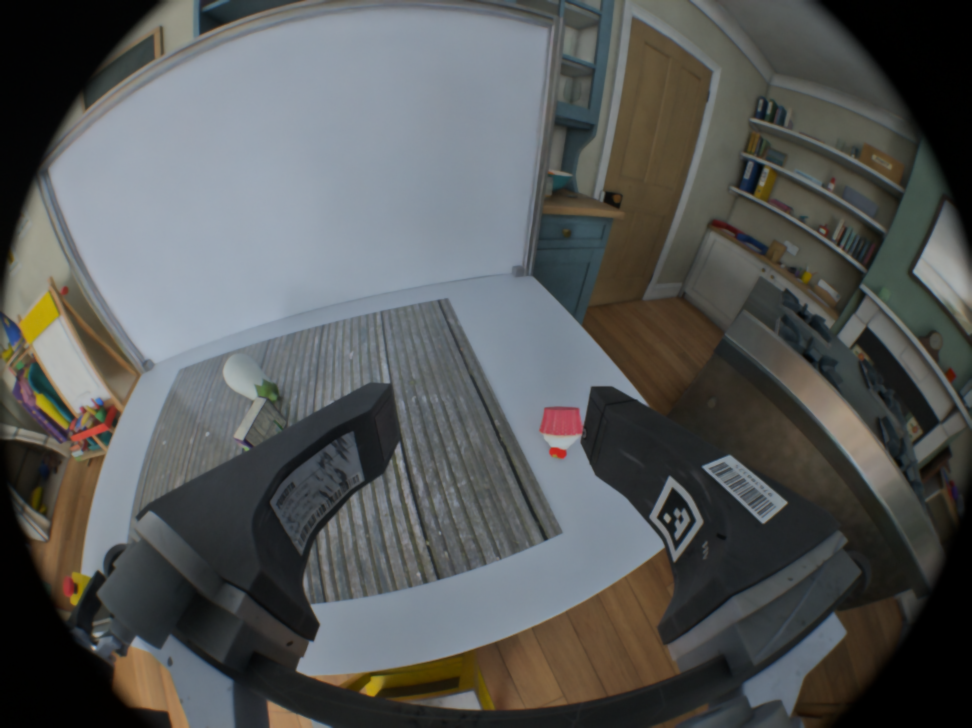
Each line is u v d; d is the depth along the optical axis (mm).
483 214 639
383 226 570
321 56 243
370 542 297
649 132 1097
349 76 299
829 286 1035
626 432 73
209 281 445
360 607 238
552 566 293
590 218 948
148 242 287
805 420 328
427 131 445
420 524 322
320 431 64
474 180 565
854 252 776
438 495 352
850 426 241
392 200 533
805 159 853
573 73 722
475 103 425
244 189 363
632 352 1699
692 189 1470
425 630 230
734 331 443
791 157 959
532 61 370
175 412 374
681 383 1528
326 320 611
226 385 445
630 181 1323
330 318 617
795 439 374
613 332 1835
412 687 427
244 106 243
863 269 682
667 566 812
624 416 74
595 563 293
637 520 332
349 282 635
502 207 641
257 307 559
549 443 399
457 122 449
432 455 394
